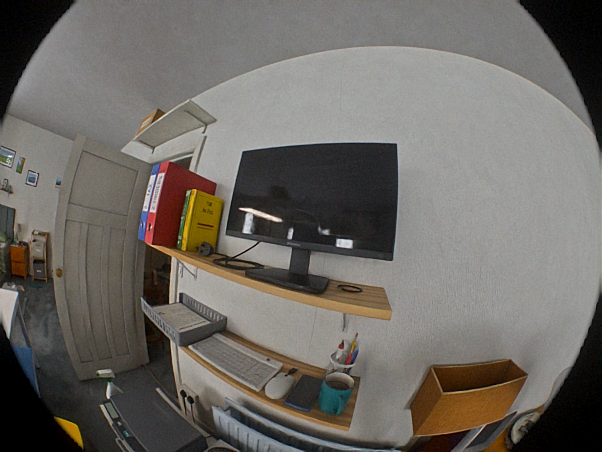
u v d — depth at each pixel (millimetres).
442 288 429
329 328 542
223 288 731
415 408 312
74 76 421
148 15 345
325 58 734
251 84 904
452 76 469
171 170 590
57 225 527
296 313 594
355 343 501
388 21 460
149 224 566
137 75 796
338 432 426
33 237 837
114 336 889
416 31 452
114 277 997
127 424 188
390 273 503
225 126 907
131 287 1138
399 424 350
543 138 243
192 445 269
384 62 605
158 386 934
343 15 496
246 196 555
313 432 460
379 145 422
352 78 655
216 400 663
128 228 1129
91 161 751
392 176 399
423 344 415
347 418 283
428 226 478
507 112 349
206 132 974
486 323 332
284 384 387
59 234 544
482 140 414
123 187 1059
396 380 417
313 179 477
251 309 663
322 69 726
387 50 606
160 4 310
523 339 221
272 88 824
